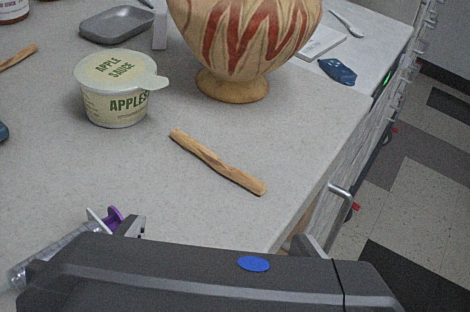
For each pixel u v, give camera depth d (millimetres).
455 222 1616
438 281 1375
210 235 294
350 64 658
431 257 1458
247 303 100
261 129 397
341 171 728
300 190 342
